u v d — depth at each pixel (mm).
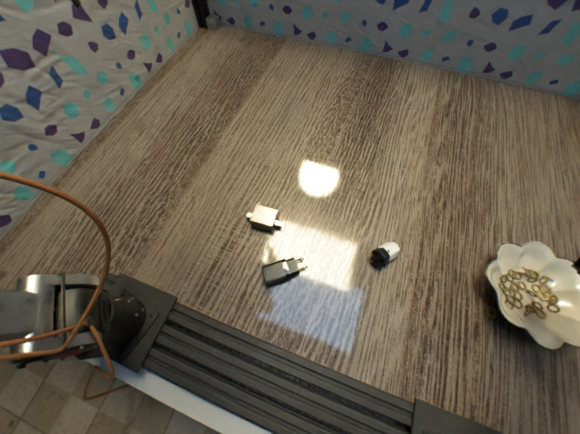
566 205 540
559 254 490
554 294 436
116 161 621
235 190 574
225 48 837
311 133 651
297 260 482
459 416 349
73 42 543
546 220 525
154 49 752
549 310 430
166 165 612
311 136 646
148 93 738
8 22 434
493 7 601
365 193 564
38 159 552
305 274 483
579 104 687
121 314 355
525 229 516
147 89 747
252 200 561
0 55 439
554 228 516
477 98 703
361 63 785
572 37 591
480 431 340
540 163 594
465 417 376
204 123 675
